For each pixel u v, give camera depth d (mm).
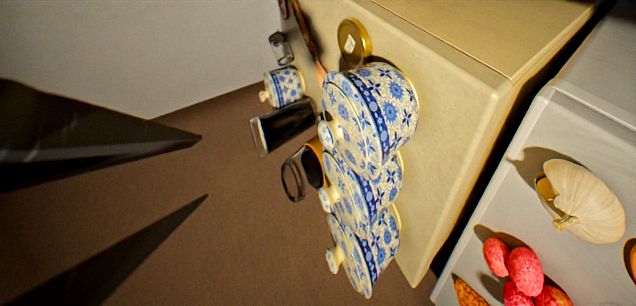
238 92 989
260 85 1037
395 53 277
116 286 67
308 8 484
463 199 337
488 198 300
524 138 248
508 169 270
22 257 505
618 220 176
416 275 339
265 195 652
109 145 82
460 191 253
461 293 360
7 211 572
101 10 615
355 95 207
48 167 82
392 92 227
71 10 581
